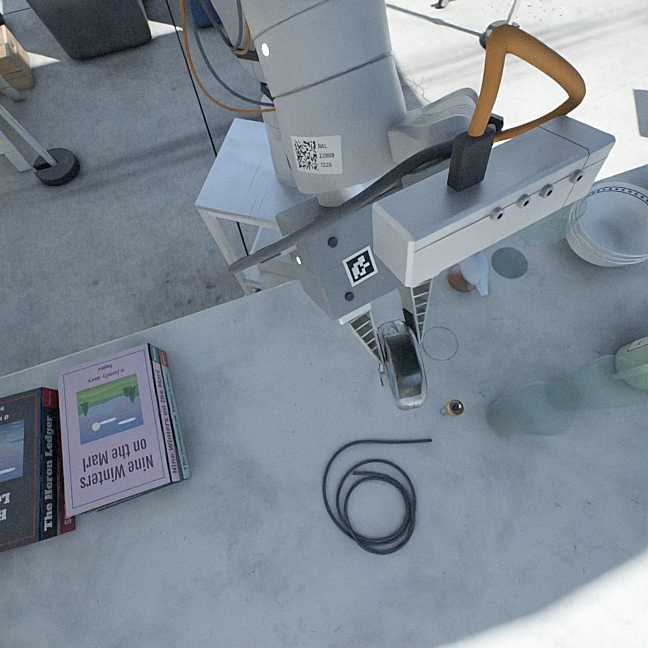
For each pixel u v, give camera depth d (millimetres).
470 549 516
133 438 528
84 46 1934
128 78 1949
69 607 513
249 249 1559
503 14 1995
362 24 164
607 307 629
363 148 188
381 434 574
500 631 484
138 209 1656
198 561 525
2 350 1448
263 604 504
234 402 600
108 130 1828
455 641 482
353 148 187
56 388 621
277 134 745
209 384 612
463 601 496
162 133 1807
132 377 559
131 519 547
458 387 593
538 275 655
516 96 1793
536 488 539
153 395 549
